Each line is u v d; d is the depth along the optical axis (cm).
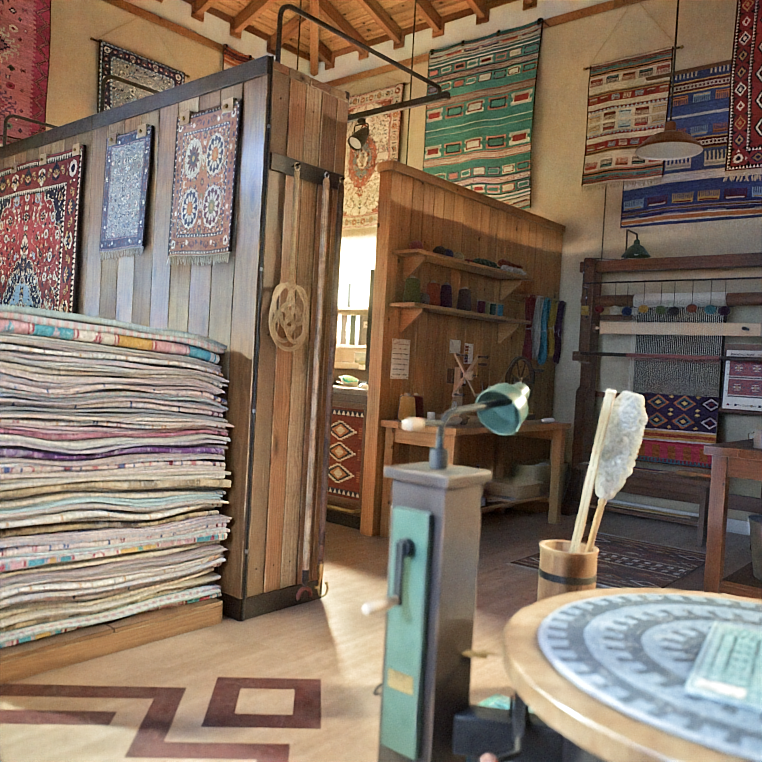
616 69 593.8
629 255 529.8
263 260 297.9
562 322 623.6
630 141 582.9
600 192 604.2
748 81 527.7
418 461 489.9
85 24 623.7
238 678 245.4
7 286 437.2
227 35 732.8
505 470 558.3
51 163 406.2
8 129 577.3
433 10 699.8
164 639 275.5
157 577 274.7
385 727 167.1
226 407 299.2
